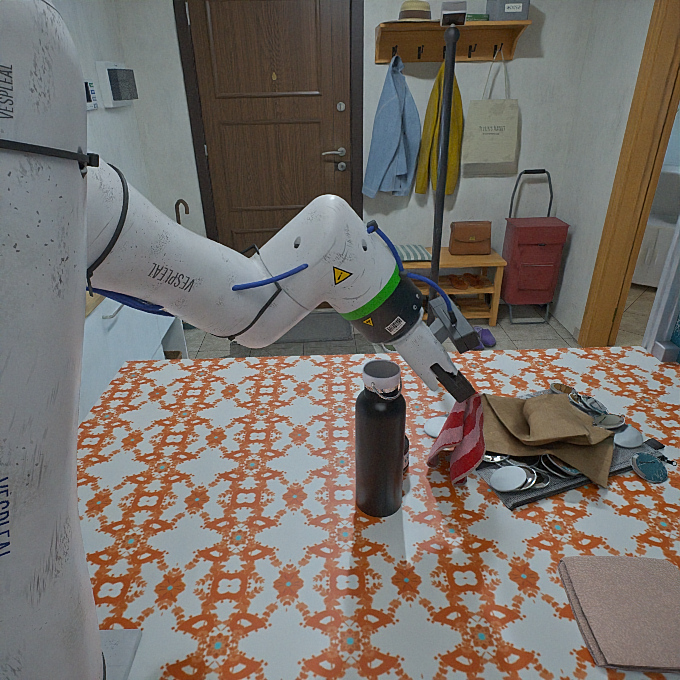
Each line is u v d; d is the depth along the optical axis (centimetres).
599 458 83.7
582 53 297.0
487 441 87.7
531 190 333.0
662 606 60.4
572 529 73.3
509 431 89.0
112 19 274.3
